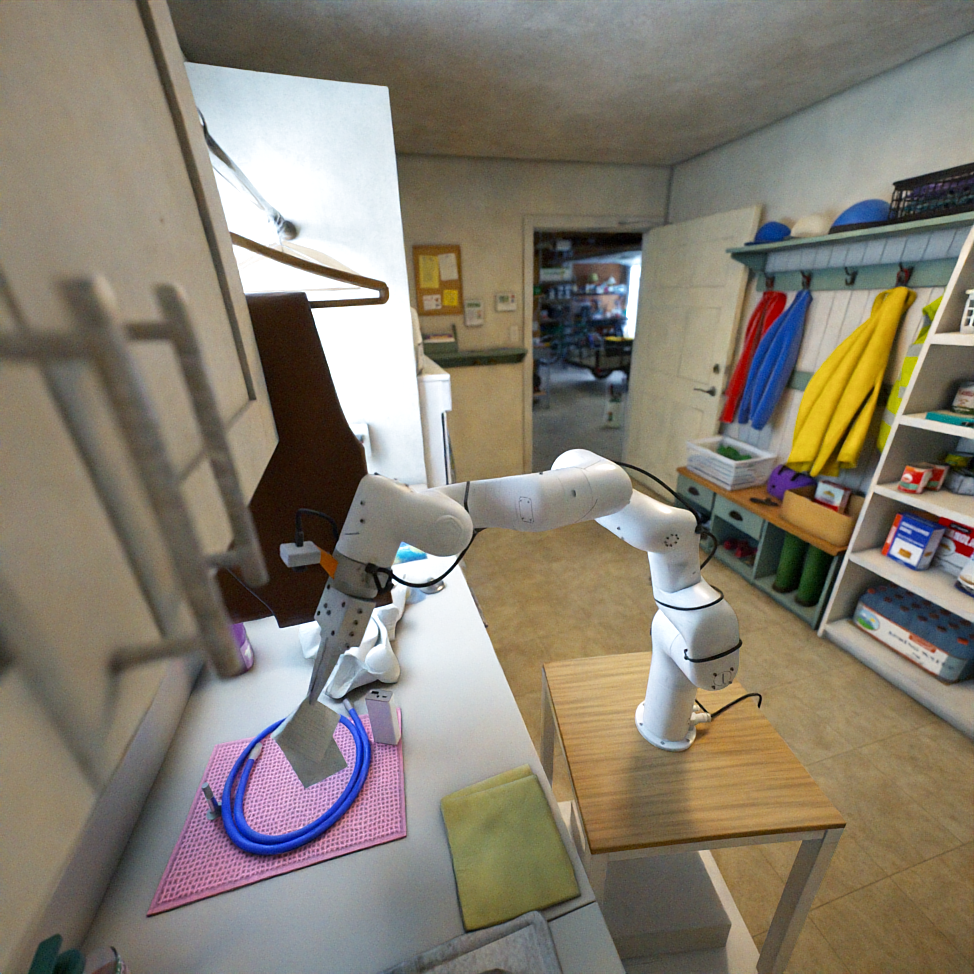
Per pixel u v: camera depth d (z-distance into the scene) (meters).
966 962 1.207
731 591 2.571
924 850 1.419
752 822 0.809
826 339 2.364
